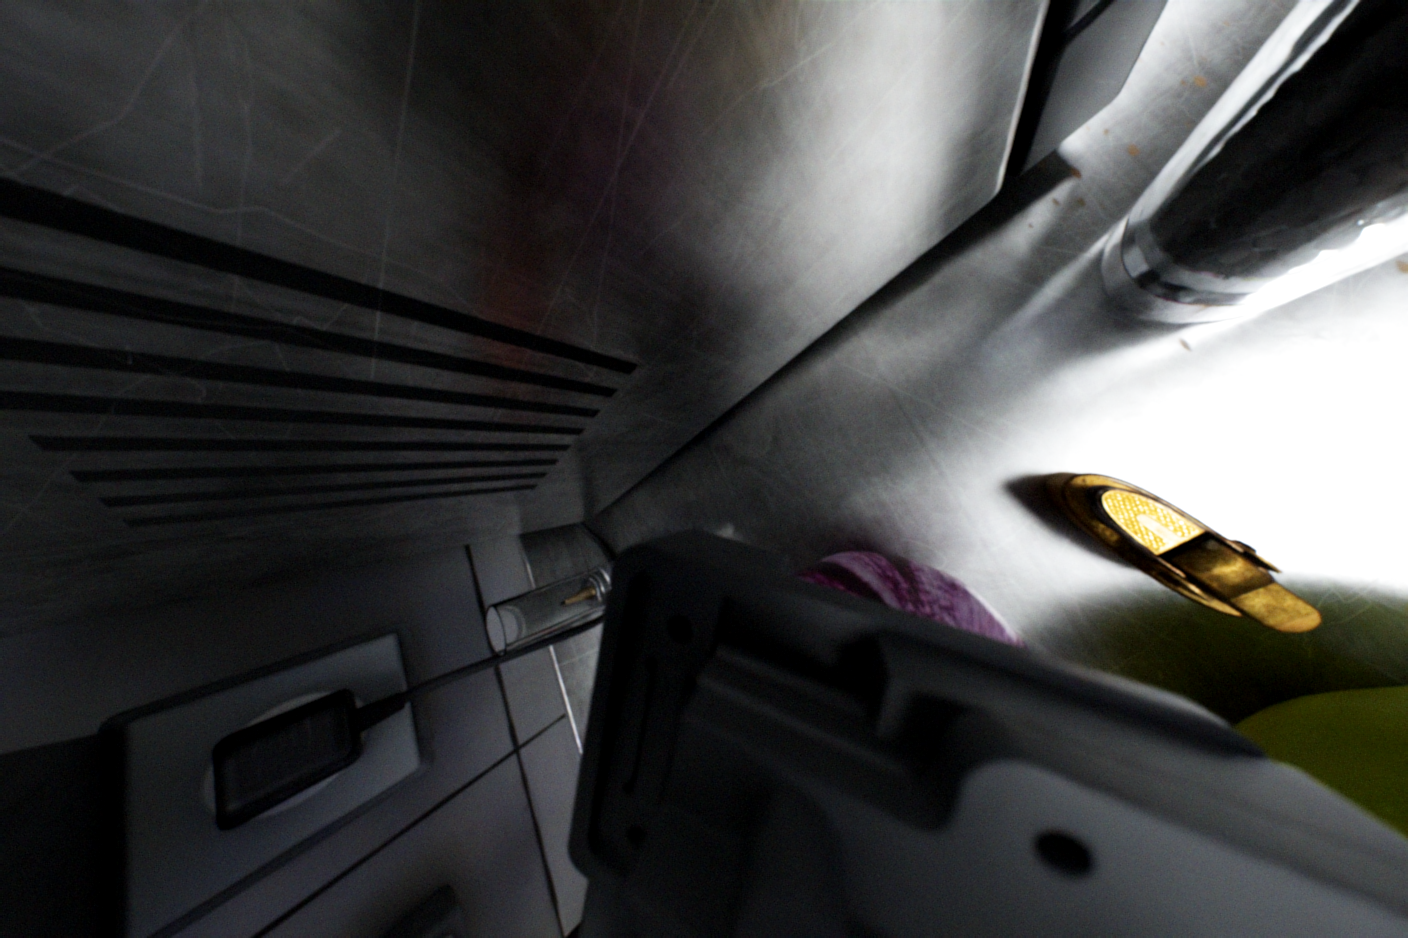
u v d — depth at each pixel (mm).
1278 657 98
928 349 146
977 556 141
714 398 175
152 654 167
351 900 177
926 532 152
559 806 256
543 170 58
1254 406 97
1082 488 105
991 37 68
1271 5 90
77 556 94
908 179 93
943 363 143
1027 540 131
